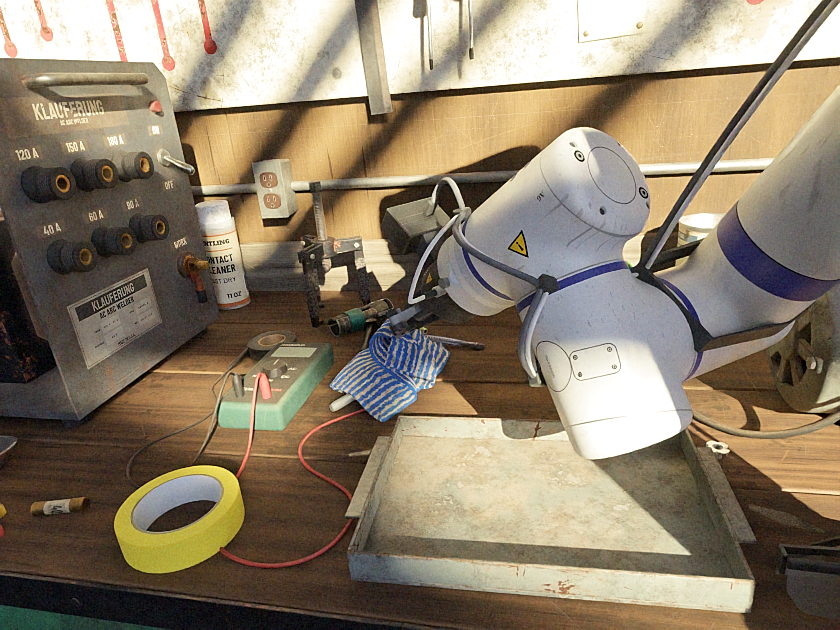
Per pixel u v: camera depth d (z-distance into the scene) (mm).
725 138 381
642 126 931
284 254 1128
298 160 1073
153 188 824
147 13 1003
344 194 1081
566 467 566
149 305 816
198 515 549
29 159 628
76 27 1039
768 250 423
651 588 412
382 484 549
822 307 543
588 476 551
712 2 829
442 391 734
